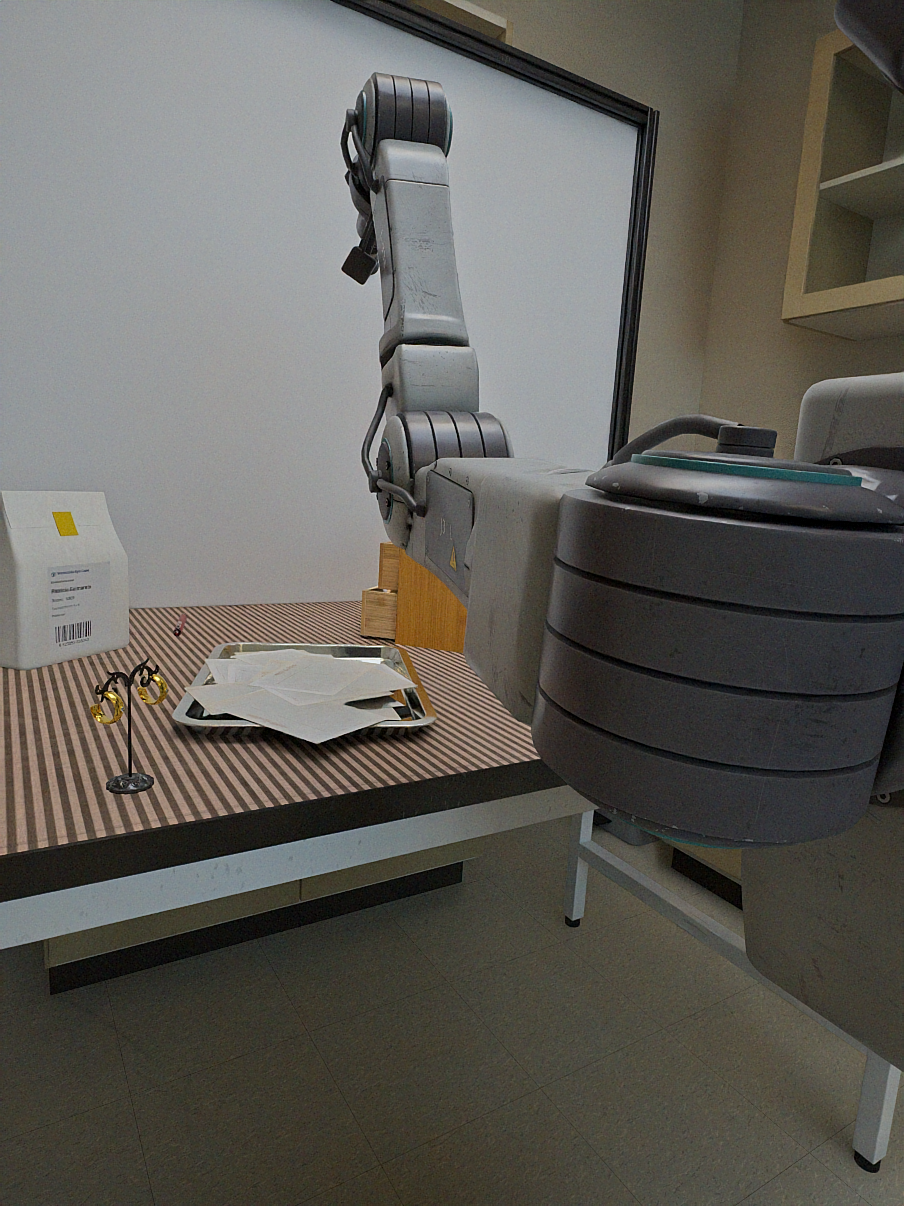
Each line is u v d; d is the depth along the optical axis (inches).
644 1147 46.06
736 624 6.86
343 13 45.99
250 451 47.65
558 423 59.99
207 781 21.15
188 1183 41.97
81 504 33.86
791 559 6.65
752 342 93.13
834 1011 12.12
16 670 30.97
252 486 48.11
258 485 48.30
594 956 64.66
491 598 10.70
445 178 22.32
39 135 39.14
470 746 25.26
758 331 92.35
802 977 12.42
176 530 46.14
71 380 41.82
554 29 79.19
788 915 11.90
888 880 10.26
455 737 26.06
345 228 48.35
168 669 32.52
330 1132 45.77
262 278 46.21
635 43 84.93
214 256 44.56
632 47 84.81
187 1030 53.35
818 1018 47.62
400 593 39.71
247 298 45.95
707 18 89.79
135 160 41.60
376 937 65.48
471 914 69.85
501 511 10.40
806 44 85.70
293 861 20.87
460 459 15.88
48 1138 44.22
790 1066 53.40
